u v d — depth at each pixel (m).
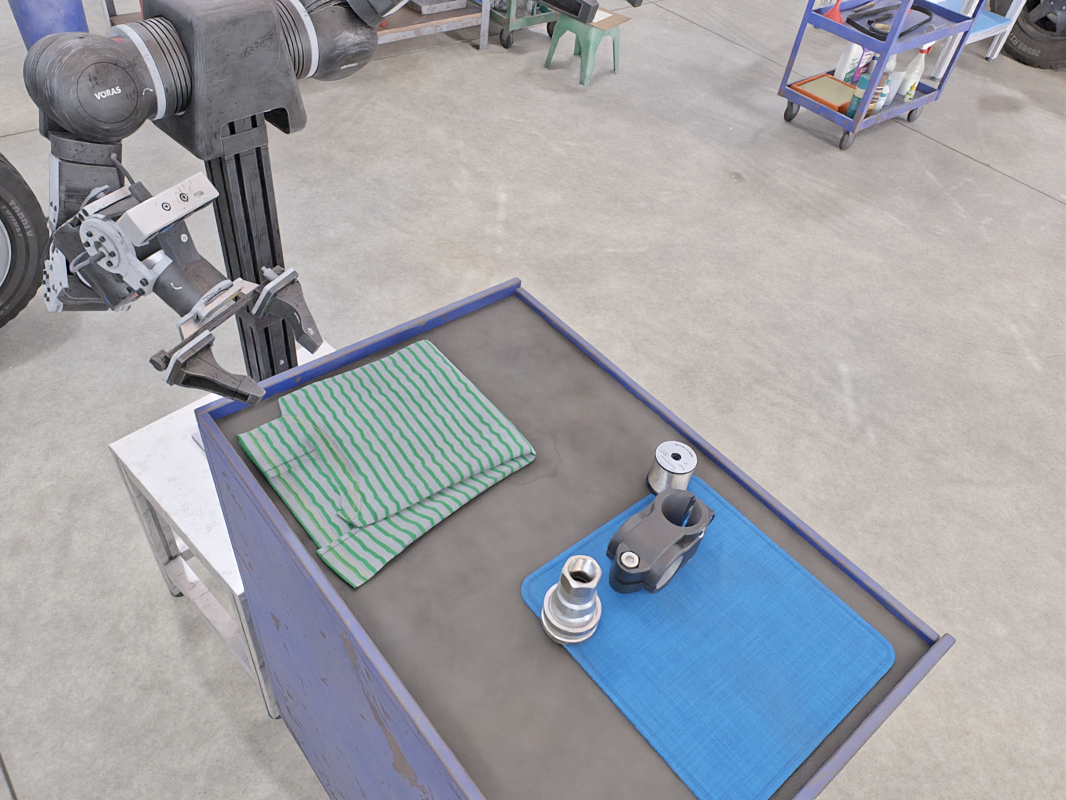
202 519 1.293
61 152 0.831
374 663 0.686
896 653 0.768
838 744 0.698
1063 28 4.371
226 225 1.065
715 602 0.783
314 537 0.788
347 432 0.882
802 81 3.614
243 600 1.222
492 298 1.077
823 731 0.701
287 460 0.846
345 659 0.767
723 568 0.812
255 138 0.986
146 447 1.384
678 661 0.734
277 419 0.892
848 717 0.717
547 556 0.804
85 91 0.792
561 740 0.675
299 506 0.812
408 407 0.915
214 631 1.540
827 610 0.790
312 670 0.945
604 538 0.823
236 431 0.876
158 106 0.860
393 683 0.675
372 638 0.722
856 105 3.397
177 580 1.577
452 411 0.920
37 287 2.171
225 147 0.962
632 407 0.968
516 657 0.724
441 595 0.760
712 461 0.920
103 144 0.840
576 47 3.958
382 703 0.717
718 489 0.891
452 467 0.854
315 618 0.802
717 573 0.807
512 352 1.016
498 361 1.001
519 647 0.731
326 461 0.856
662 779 0.661
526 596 0.765
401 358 0.965
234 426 0.881
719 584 0.798
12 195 1.977
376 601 0.749
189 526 1.281
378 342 0.981
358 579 0.759
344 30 0.965
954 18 3.563
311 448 0.864
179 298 0.732
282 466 0.839
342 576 0.758
